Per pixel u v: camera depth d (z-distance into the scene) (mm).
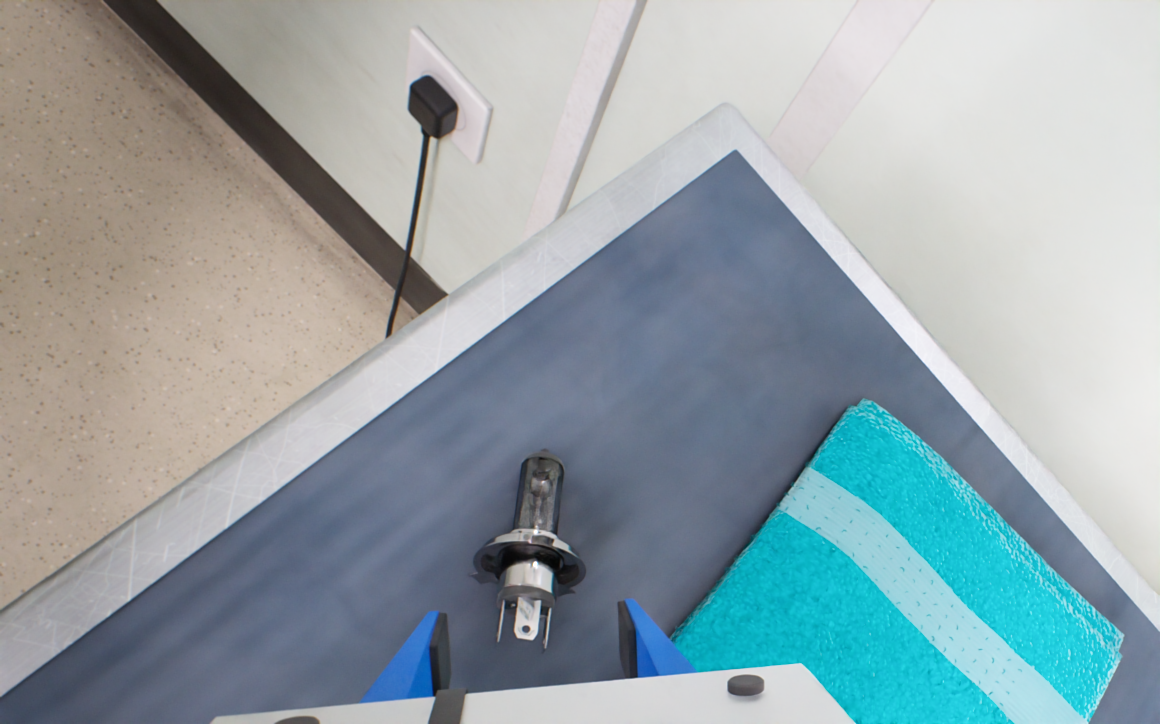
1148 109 500
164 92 1123
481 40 775
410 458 402
